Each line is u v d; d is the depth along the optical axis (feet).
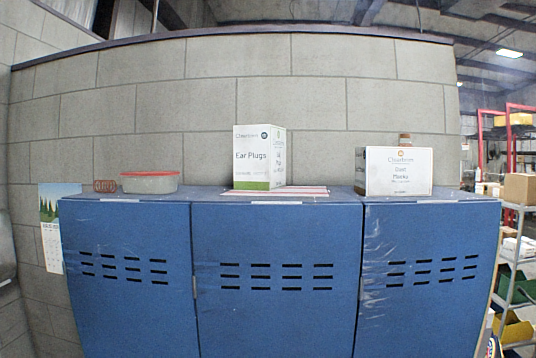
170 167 4.038
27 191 4.175
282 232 2.525
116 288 2.626
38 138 4.111
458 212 2.451
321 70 3.881
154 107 4.000
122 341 2.664
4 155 4.118
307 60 3.880
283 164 3.682
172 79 3.968
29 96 4.081
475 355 2.529
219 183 4.022
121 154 4.059
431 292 2.502
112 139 4.052
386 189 2.849
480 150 22.719
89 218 2.596
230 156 3.996
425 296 2.507
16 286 4.222
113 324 2.655
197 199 2.693
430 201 2.532
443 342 2.527
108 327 2.661
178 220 2.557
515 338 6.071
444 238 2.470
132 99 4.007
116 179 4.083
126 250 2.596
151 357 2.659
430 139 3.869
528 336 6.059
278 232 2.526
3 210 3.738
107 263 2.614
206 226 2.549
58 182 4.133
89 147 4.075
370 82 3.861
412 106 3.854
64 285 4.239
